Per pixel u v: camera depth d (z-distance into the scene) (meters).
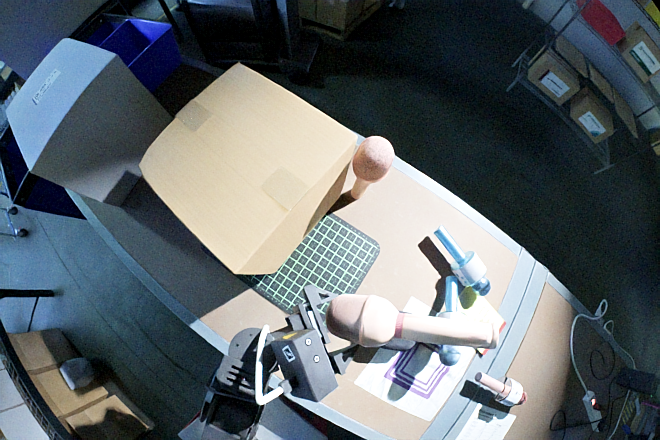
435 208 0.659
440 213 0.656
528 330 0.585
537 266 0.625
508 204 1.593
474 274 0.545
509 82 1.855
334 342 0.591
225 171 0.347
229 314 0.603
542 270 0.622
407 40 1.914
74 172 0.440
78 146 0.417
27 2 0.453
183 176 0.347
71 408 0.909
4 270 1.454
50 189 0.838
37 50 0.752
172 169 0.350
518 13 2.228
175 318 1.435
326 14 1.677
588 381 0.528
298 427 0.673
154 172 0.349
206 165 0.349
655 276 1.432
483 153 1.673
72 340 1.365
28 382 0.668
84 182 0.484
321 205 0.510
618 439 0.420
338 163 0.378
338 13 1.619
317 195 0.412
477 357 0.576
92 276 1.477
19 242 1.520
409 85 1.789
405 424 0.541
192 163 0.350
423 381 0.566
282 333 0.312
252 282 0.617
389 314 0.316
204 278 0.620
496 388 0.506
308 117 0.367
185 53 1.893
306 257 0.630
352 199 0.663
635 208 1.615
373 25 1.953
